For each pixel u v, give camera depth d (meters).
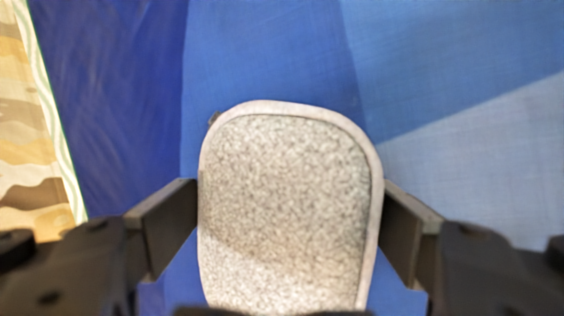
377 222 0.072
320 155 0.066
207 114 0.130
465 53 0.084
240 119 0.080
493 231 0.051
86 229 0.052
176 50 0.132
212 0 0.118
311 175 0.066
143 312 0.181
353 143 0.068
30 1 0.176
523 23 0.077
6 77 0.177
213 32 0.121
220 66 0.122
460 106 0.086
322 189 0.065
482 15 0.080
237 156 0.075
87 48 0.160
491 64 0.081
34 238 0.053
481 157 0.086
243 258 0.078
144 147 0.153
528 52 0.077
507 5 0.078
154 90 0.142
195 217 0.097
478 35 0.081
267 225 0.072
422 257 0.059
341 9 0.097
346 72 0.100
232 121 0.081
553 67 0.076
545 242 0.083
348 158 0.066
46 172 0.189
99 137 0.169
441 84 0.088
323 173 0.065
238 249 0.078
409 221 0.062
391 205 0.073
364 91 0.098
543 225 0.082
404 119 0.094
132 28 0.142
